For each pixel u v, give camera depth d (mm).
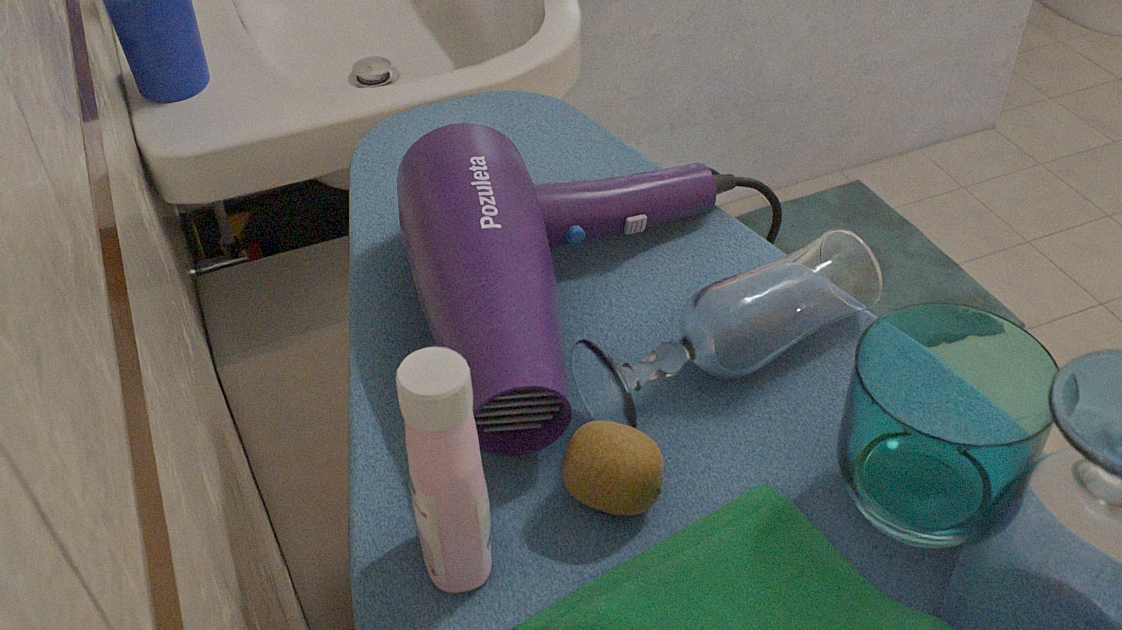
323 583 1344
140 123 932
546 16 1058
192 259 1215
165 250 892
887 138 2284
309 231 1684
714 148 2110
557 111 797
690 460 550
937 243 2108
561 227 634
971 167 2291
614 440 499
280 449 1167
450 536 463
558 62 1007
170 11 902
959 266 2036
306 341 1087
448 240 572
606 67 1889
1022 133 2378
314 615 1379
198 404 761
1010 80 2542
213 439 799
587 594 490
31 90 428
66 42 612
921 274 2019
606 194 646
